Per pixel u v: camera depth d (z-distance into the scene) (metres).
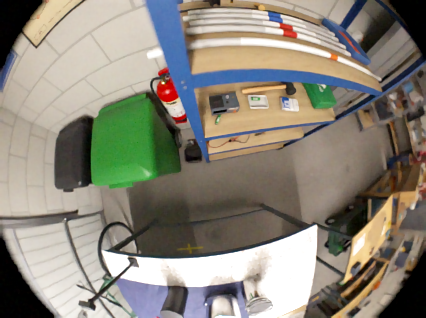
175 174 1.479
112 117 0.660
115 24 0.282
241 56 0.228
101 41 0.322
